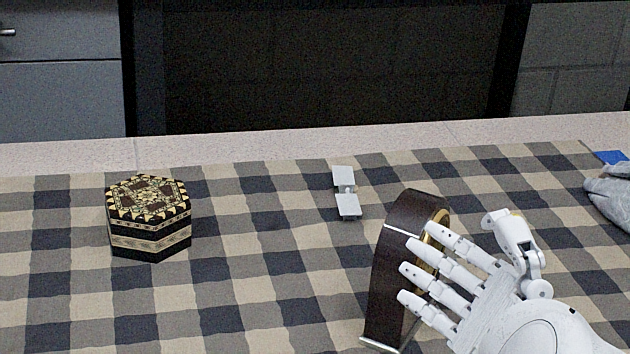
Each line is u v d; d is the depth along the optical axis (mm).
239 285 939
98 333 861
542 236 1057
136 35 1315
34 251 967
